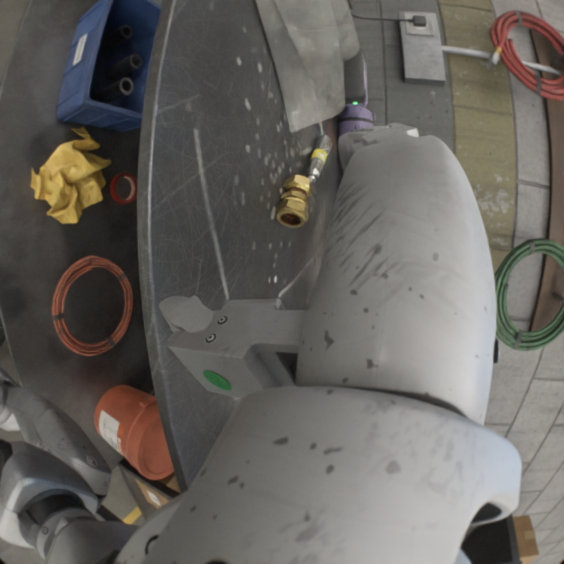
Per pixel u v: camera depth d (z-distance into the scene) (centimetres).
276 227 31.1
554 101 46.2
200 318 9.4
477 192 64.7
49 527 12.6
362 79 40.9
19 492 13.3
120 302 87.8
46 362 60.7
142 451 66.1
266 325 7.8
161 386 16.6
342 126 54.0
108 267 80.8
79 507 17.3
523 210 59.9
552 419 62.3
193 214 17.7
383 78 67.5
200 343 8.2
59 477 19.0
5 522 10.3
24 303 54.3
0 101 36.4
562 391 60.2
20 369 52.3
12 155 44.7
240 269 24.7
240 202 23.2
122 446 68.6
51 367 62.2
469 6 49.1
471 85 57.8
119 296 87.2
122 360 89.6
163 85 12.9
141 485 100.5
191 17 12.9
